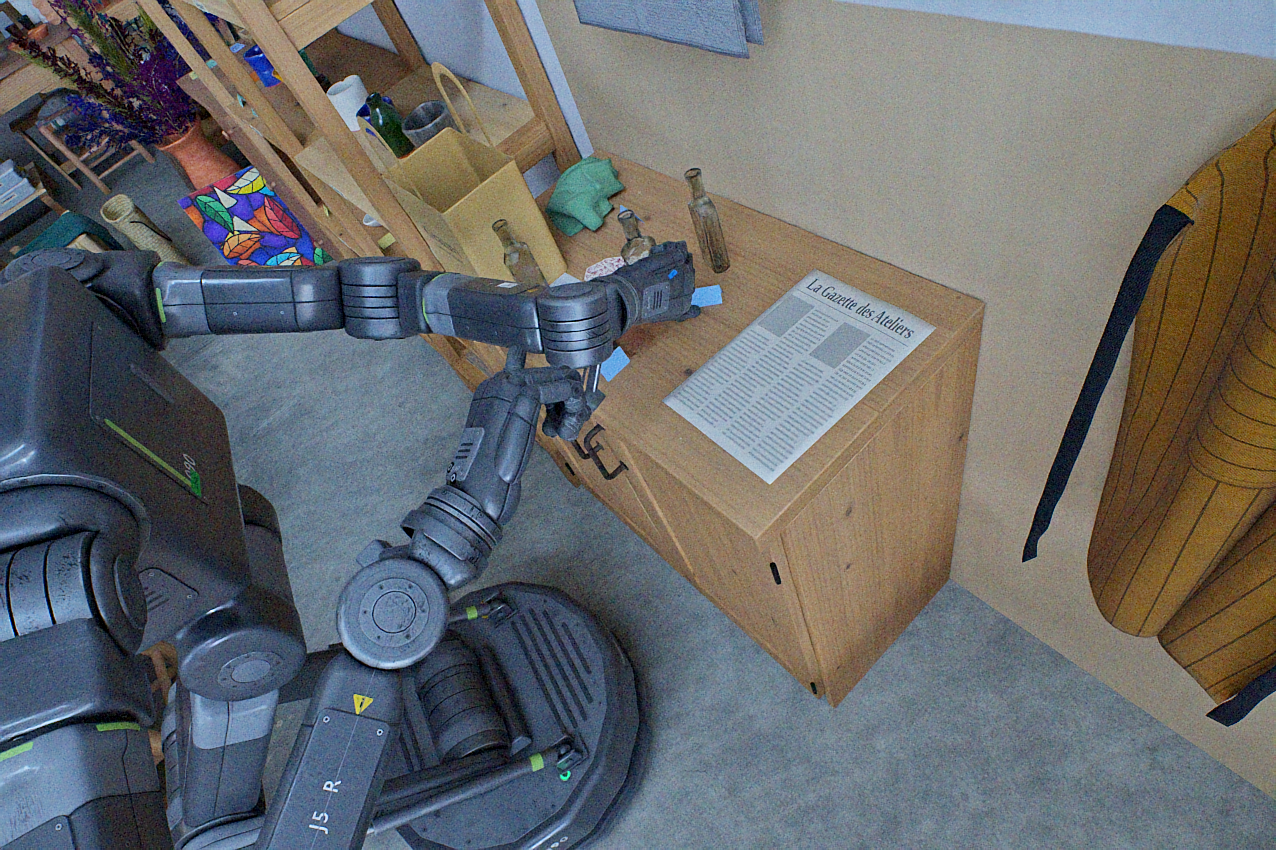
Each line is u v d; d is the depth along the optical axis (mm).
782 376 836
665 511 1162
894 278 877
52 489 497
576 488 1856
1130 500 769
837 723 1337
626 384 913
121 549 515
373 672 420
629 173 1194
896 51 673
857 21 682
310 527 2078
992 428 973
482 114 1362
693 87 947
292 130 1622
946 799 1214
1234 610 671
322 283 801
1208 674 762
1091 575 870
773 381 836
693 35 765
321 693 410
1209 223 529
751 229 1013
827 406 792
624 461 1088
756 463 778
